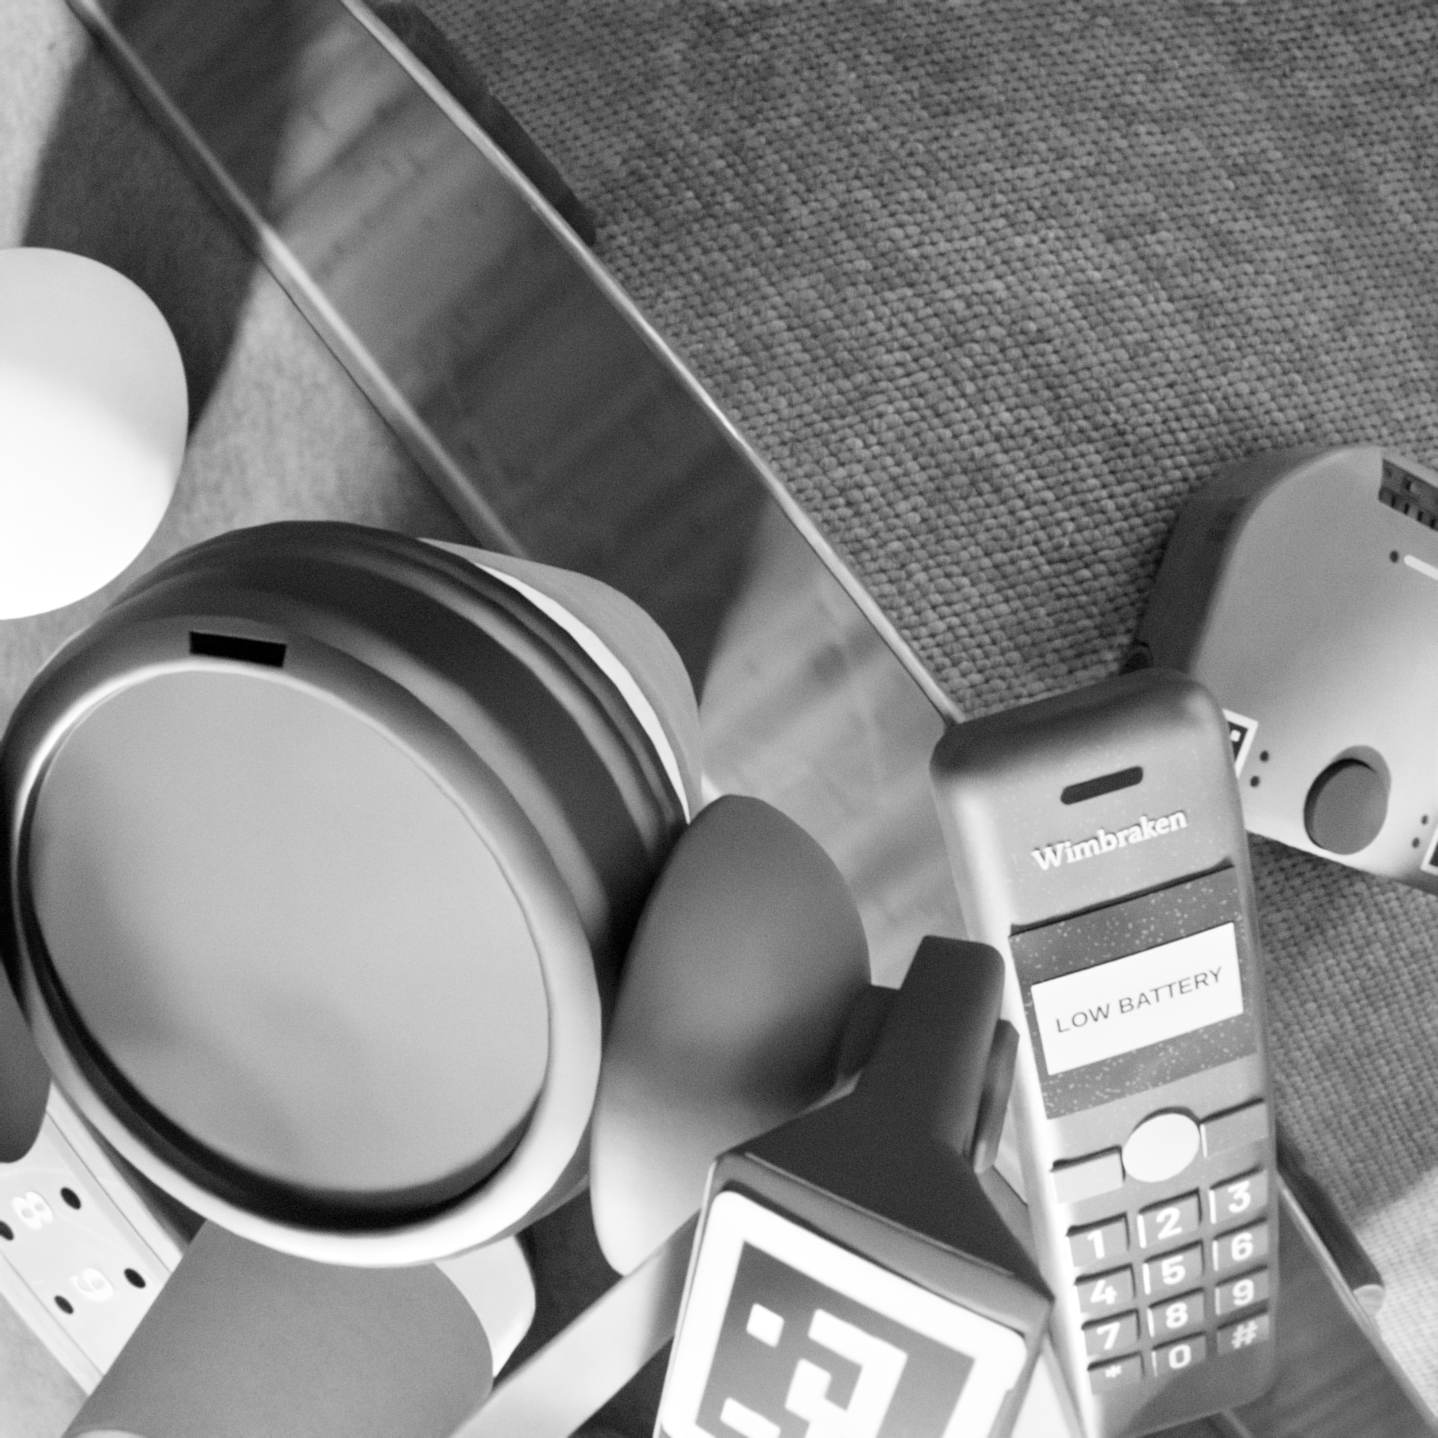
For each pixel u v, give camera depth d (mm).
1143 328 816
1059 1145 158
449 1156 78
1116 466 841
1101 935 150
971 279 824
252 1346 129
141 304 149
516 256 166
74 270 138
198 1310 134
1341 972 900
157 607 68
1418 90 733
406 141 163
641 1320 52
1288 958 903
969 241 818
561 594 101
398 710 67
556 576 115
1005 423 845
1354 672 696
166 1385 118
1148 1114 155
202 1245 153
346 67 161
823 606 171
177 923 75
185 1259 151
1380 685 695
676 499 171
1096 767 146
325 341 171
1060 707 155
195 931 75
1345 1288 187
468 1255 170
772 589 172
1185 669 716
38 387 129
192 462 177
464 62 474
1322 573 686
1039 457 847
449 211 165
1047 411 839
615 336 167
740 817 78
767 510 170
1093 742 147
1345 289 783
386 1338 143
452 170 164
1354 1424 194
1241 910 149
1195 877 147
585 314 166
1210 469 832
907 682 172
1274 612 695
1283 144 764
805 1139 52
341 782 71
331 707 69
